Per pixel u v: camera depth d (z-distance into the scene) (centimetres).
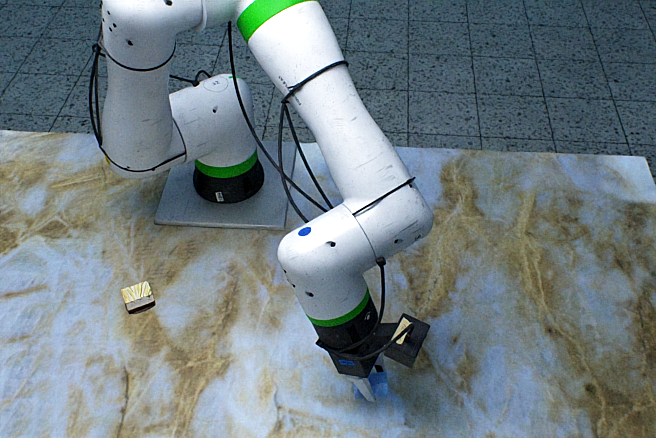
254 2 100.7
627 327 130.2
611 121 300.7
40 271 139.6
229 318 131.7
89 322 131.1
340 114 101.3
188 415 118.0
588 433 115.7
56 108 307.5
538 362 125.0
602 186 156.3
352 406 119.1
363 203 100.8
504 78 322.6
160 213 149.0
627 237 145.7
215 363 125.0
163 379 122.8
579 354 126.2
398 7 366.5
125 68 104.3
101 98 312.4
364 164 100.3
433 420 117.3
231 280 138.0
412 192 101.6
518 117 302.7
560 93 314.5
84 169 160.4
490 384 122.0
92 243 144.8
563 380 122.5
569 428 116.3
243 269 139.9
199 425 116.7
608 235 146.1
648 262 141.1
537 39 345.2
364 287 105.0
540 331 129.6
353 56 335.1
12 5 368.4
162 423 117.0
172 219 147.7
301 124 299.6
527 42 343.3
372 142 101.2
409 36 347.2
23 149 165.3
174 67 329.0
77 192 155.2
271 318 131.7
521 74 324.7
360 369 110.5
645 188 155.9
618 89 316.6
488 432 115.8
